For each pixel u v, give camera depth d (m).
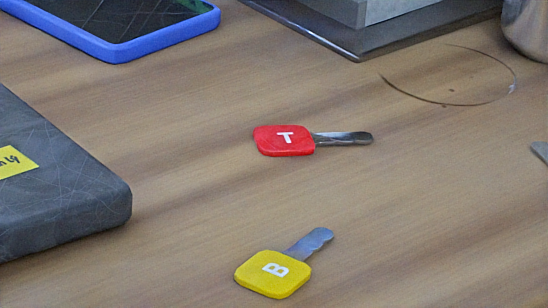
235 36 0.755
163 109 0.683
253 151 0.656
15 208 0.568
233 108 0.689
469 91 0.721
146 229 0.596
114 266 0.572
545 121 0.701
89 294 0.555
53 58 0.718
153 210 0.608
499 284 0.582
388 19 0.787
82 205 0.575
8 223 0.559
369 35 0.768
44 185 0.583
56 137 0.616
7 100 0.640
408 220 0.617
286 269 0.573
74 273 0.566
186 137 0.662
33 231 0.564
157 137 0.660
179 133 0.665
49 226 0.567
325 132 0.676
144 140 0.657
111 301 0.552
